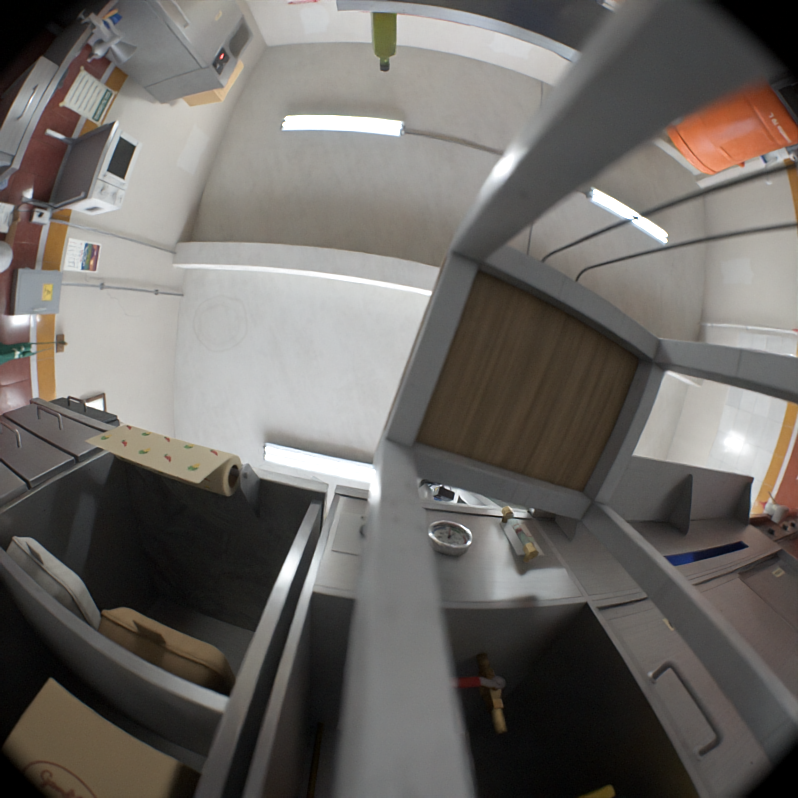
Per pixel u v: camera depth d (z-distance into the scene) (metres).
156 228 1.726
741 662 0.081
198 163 1.839
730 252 1.827
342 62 1.747
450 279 0.314
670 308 2.453
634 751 0.127
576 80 0.053
